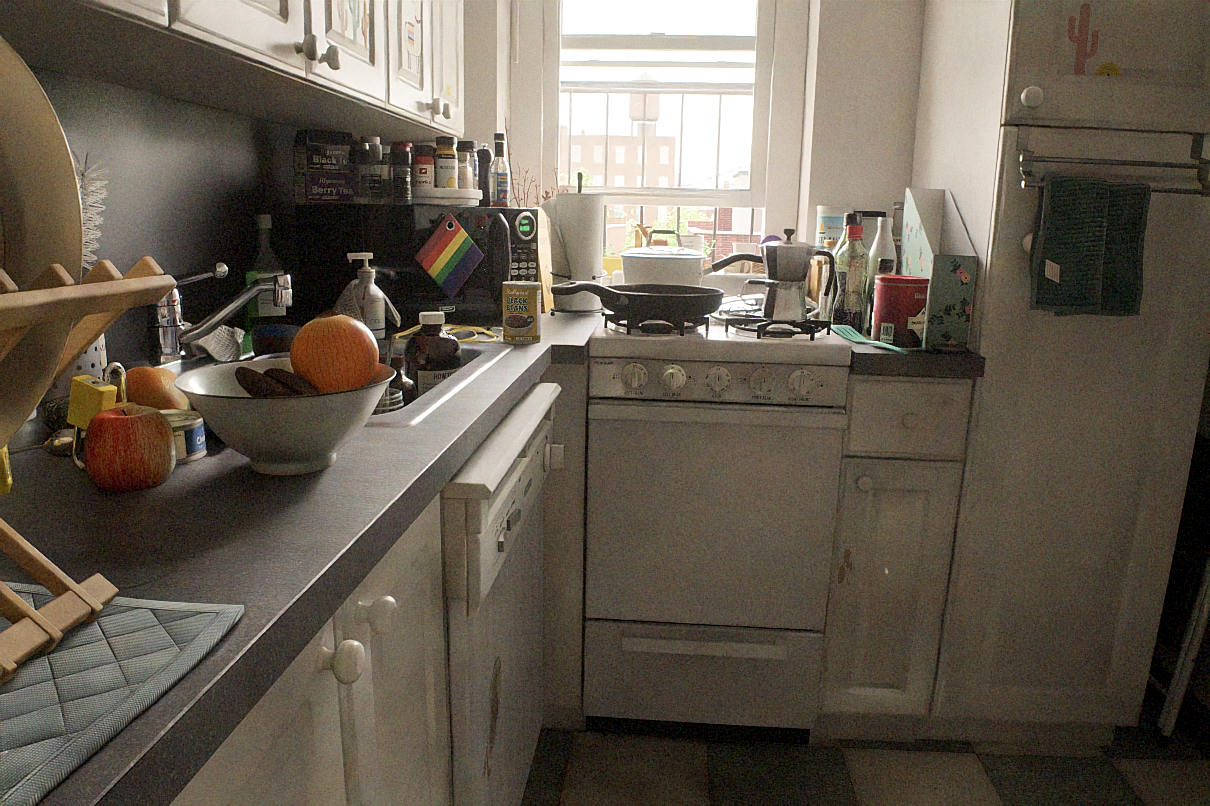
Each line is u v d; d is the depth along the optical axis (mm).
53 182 380
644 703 1786
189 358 1292
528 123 2326
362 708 691
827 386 1613
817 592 1696
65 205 380
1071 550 1665
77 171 1154
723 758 1807
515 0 2256
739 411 1587
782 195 2310
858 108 2085
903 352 1549
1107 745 1846
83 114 1158
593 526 1706
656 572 1716
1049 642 1712
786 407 1623
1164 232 1515
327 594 564
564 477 1698
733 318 1703
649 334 1635
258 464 760
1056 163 1507
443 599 977
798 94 2248
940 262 1616
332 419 728
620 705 1792
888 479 1666
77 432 741
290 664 552
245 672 452
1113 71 1462
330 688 621
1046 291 1479
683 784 1719
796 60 2229
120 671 412
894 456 1660
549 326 1843
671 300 1600
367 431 920
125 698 389
